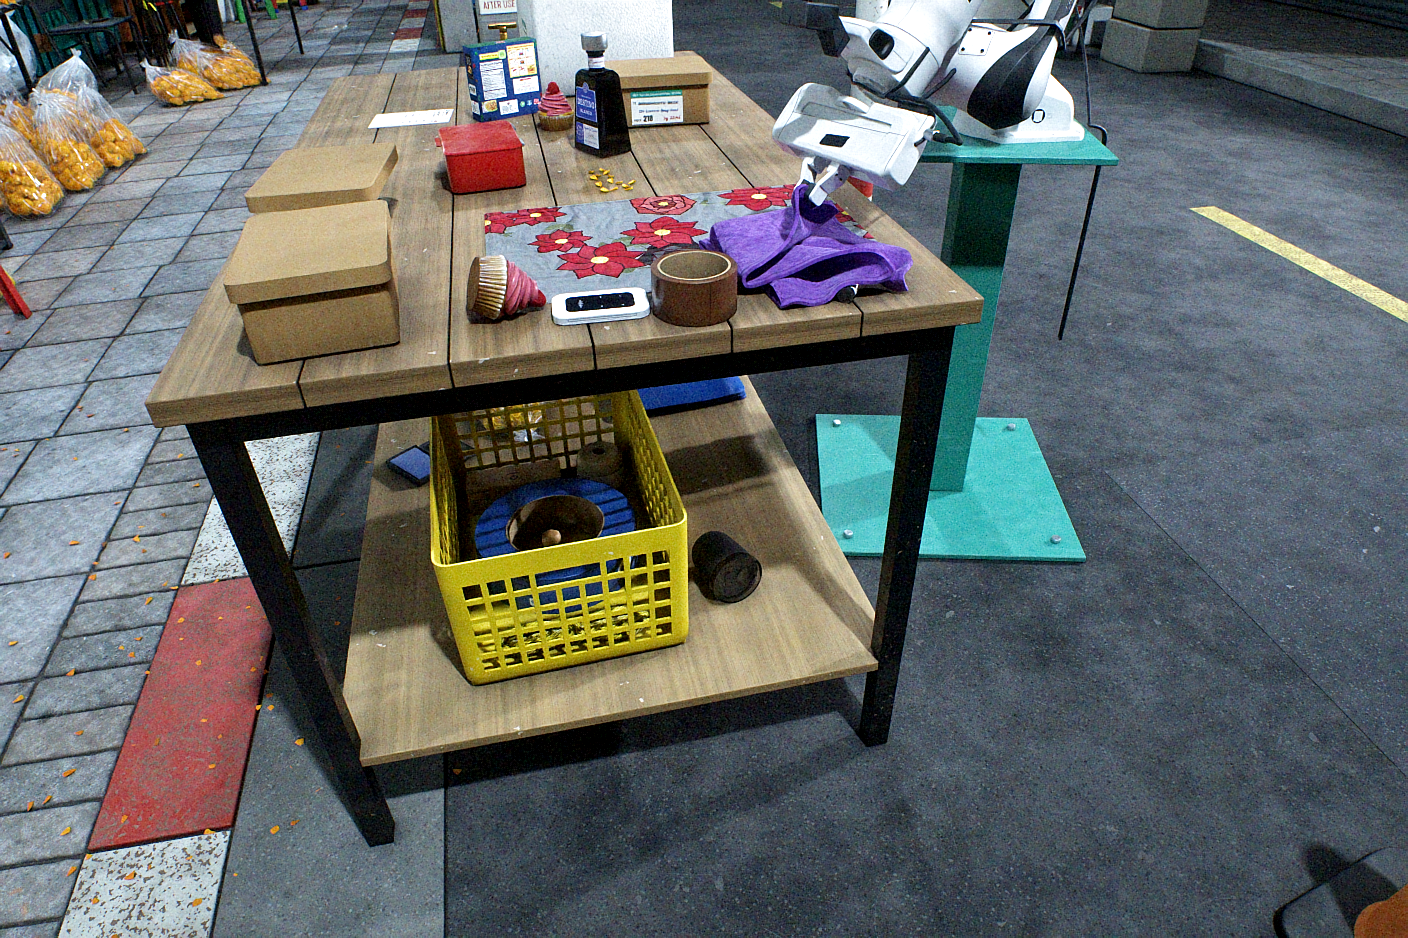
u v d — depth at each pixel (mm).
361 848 1272
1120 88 5143
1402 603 1629
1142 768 1356
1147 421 2167
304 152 1147
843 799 1328
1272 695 1463
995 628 1609
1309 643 1555
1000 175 1525
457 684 1270
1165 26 5329
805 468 2031
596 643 1311
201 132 4749
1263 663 1522
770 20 7301
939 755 1388
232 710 1482
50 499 1999
